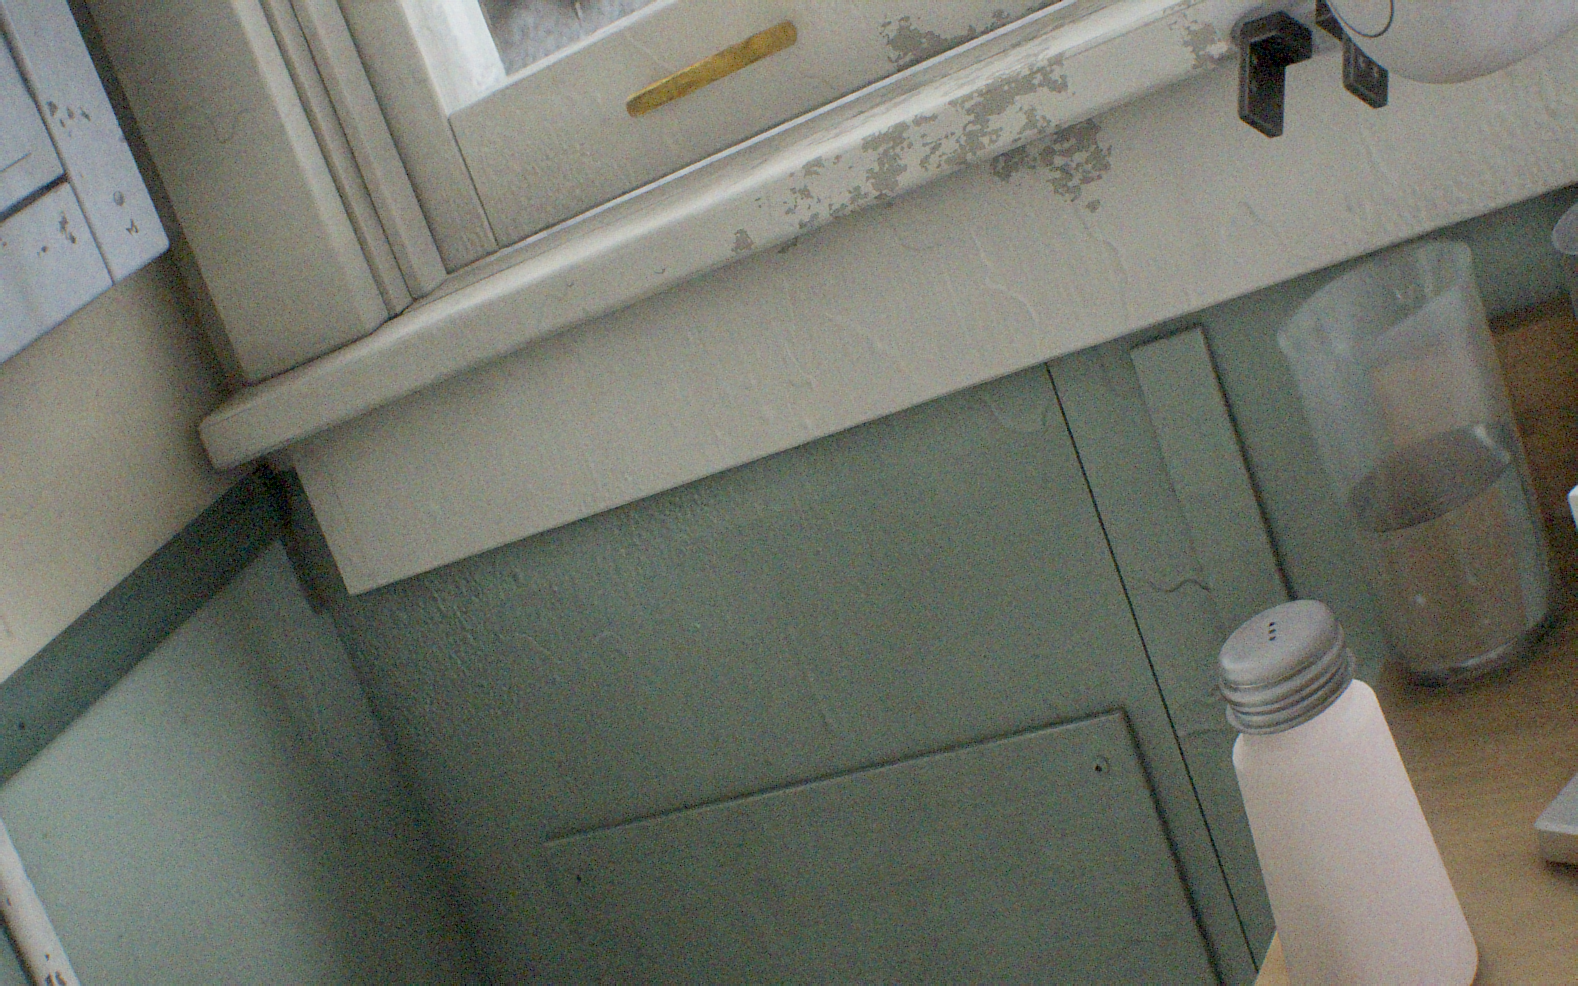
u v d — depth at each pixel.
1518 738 0.782
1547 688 0.800
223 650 1.231
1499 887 0.715
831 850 1.173
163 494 1.216
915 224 0.997
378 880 1.293
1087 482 1.026
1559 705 0.787
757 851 1.198
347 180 1.171
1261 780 0.658
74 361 1.183
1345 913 0.657
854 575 1.107
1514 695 0.807
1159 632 1.036
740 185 1.001
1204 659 1.030
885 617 1.108
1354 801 0.651
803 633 1.136
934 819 1.132
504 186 1.167
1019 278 0.982
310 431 1.178
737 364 1.072
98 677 1.153
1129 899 1.093
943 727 1.116
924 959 1.170
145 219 1.119
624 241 1.037
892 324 1.022
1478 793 0.766
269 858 1.232
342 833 1.278
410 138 1.185
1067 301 0.975
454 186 1.183
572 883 1.275
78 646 1.148
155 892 1.167
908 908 1.163
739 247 1.005
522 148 1.153
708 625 1.164
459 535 1.200
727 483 1.123
